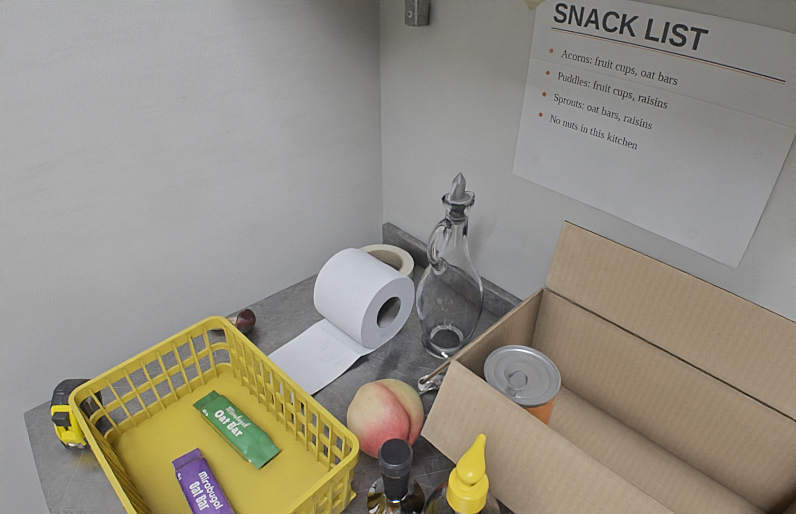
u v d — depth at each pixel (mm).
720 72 383
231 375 572
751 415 409
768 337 382
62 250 497
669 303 440
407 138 725
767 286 417
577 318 519
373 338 608
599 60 461
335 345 620
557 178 550
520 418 389
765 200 392
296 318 670
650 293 451
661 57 415
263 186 655
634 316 468
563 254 508
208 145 574
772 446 403
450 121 645
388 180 802
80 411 428
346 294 588
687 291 425
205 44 519
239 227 655
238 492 445
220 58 538
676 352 446
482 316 685
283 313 678
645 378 483
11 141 418
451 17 578
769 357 385
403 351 622
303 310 685
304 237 746
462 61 592
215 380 564
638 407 503
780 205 386
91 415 484
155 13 467
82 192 489
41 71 413
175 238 593
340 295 594
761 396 397
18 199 443
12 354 495
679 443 480
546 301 542
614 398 523
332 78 660
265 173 648
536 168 567
